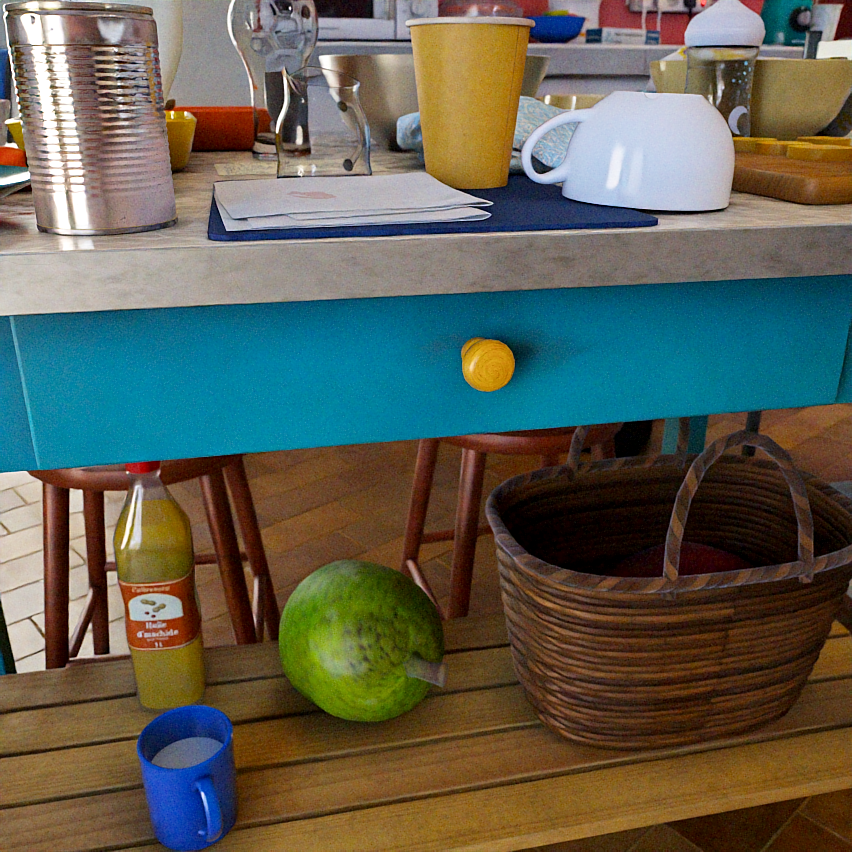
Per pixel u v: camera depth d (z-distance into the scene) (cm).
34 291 40.6
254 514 127.3
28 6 40.4
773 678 84.2
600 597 76.3
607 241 45.8
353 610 82.1
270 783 81.7
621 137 50.5
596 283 46.6
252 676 96.5
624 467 98.6
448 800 79.8
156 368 47.0
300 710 91.2
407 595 85.5
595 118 52.3
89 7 40.6
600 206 52.3
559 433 105.0
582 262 45.9
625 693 81.5
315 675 82.3
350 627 81.3
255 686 94.8
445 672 81.1
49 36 40.7
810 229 48.1
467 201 50.1
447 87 57.4
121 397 47.2
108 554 164.6
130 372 46.8
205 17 245.9
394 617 82.8
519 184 63.3
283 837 75.9
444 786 81.4
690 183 50.5
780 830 104.3
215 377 47.9
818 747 86.1
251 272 42.4
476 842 75.4
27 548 166.7
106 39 41.3
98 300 41.4
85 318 45.2
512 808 78.9
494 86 57.3
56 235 44.3
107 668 97.6
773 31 247.1
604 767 84.5
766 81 85.7
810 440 217.1
